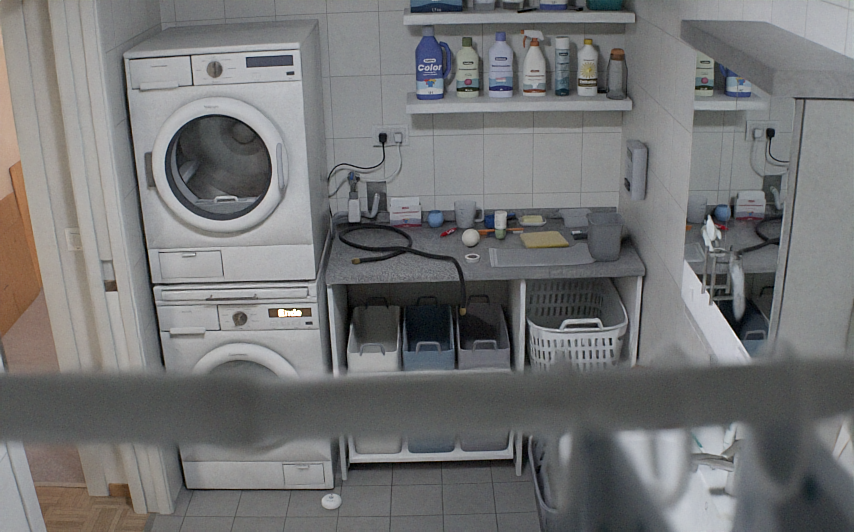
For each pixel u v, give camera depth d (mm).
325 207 3617
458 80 3488
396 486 3643
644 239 3360
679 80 2792
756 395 278
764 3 2018
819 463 335
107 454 3512
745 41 1731
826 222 1566
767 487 300
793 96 1480
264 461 3558
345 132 3695
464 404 279
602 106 3430
